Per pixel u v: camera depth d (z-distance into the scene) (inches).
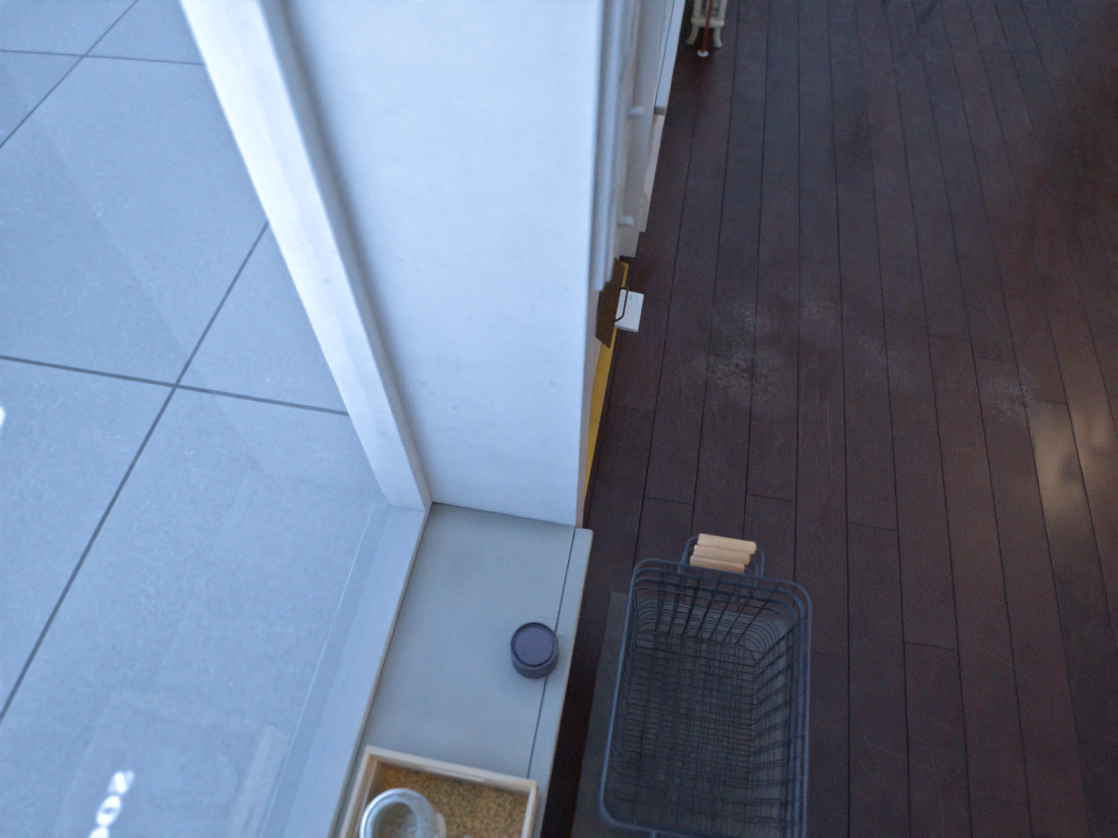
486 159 27.66
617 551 70.99
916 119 107.50
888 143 104.33
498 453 46.20
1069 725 62.01
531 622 46.81
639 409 79.71
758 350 84.03
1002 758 60.68
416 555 51.66
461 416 43.35
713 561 49.50
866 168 101.28
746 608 67.95
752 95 110.17
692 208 96.61
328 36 24.48
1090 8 126.70
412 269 33.53
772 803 43.79
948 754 60.95
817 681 64.36
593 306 37.92
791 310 87.25
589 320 36.76
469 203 29.63
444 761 44.46
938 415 79.34
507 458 46.52
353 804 39.10
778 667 48.17
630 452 76.86
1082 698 63.22
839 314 86.96
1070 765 60.24
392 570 50.14
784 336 85.14
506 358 37.84
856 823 58.22
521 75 24.48
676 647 54.30
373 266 33.83
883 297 88.44
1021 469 75.74
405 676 47.20
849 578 69.47
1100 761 60.35
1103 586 68.79
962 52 117.58
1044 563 70.12
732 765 49.91
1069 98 111.30
